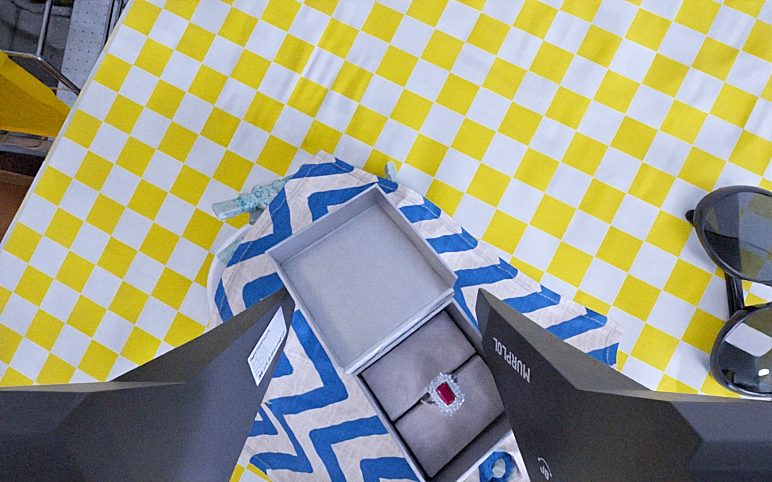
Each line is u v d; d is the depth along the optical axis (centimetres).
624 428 5.8
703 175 23.7
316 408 20.3
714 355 21.7
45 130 77.0
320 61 25.8
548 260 24.1
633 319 23.5
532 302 23.8
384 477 19.5
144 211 26.2
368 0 25.8
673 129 23.9
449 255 23.2
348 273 12.3
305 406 20.4
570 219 24.1
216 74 26.3
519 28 24.9
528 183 24.4
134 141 26.5
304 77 25.8
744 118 23.7
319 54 25.8
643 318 23.5
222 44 26.4
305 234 12.1
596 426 6.4
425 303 11.8
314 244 12.9
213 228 25.7
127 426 5.5
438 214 23.4
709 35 24.1
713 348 21.8
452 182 24.8
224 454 8.4
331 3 25.9
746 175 23.5
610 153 24.1
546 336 9.0
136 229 26.1
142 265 26.0
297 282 12.2
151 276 25.9
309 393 20.2
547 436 8.1
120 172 26.4
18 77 58.6
